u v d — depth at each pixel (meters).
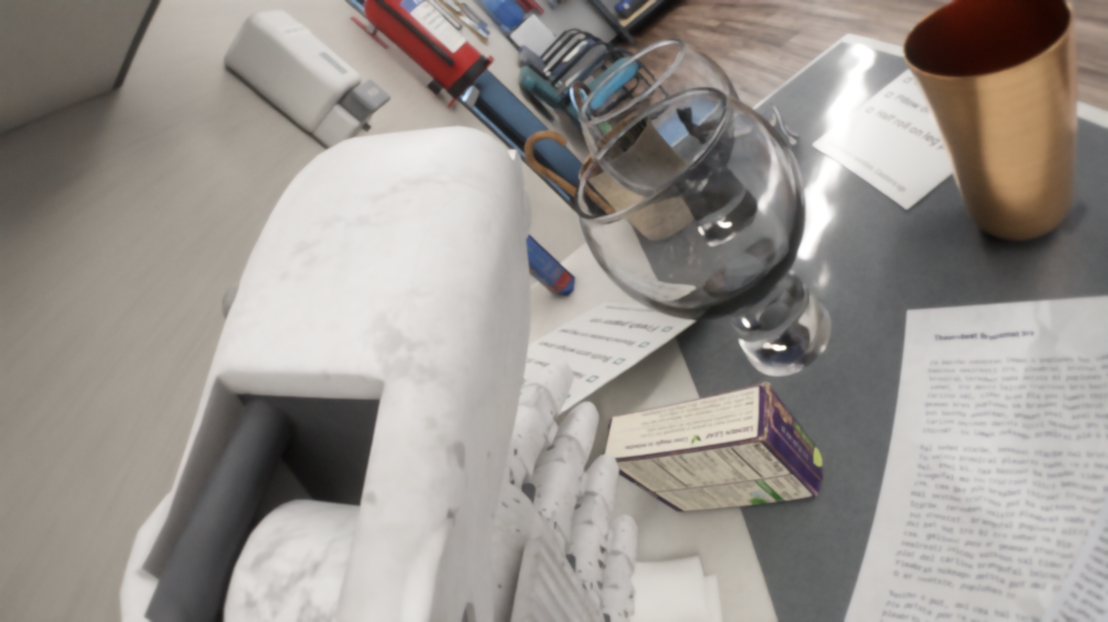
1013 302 0.173
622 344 0.334
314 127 0.612
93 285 0.264
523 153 2.326
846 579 0.170
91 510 0.193
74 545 0.174
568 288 0.499
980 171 0.163
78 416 0.214
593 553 0.119
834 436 0.216
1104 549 0.097
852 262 0.266
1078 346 0.139
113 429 0.231
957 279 0.204
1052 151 0.133
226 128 0.483
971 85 0.132
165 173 0.374
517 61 3.658
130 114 0.364
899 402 0.198
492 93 2.243
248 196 0.459
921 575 0.147
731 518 0.233
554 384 0.148
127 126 0.355
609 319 0.392
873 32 1.814
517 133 2.368
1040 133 0.129
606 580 0.128
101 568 0.180
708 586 0.216
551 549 0.061
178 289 0.330
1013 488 0.136
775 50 2.405
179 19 0.505
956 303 0.199
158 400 0.269
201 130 0.445
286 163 0.546
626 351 0.320
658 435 0.211
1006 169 0.151
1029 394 0.149
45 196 0.253
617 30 4.881
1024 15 0.134
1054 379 0.142
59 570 0.160
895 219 0.256
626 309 0.400
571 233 1.422
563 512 0.111
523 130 2.372
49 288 0.231
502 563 0.057
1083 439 0.122
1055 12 0.116
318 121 0.607
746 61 2.581
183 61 0.472
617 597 0.122
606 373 0.299
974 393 0.170
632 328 0.355
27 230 0.230
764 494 0.211
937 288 0.212
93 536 0.186
